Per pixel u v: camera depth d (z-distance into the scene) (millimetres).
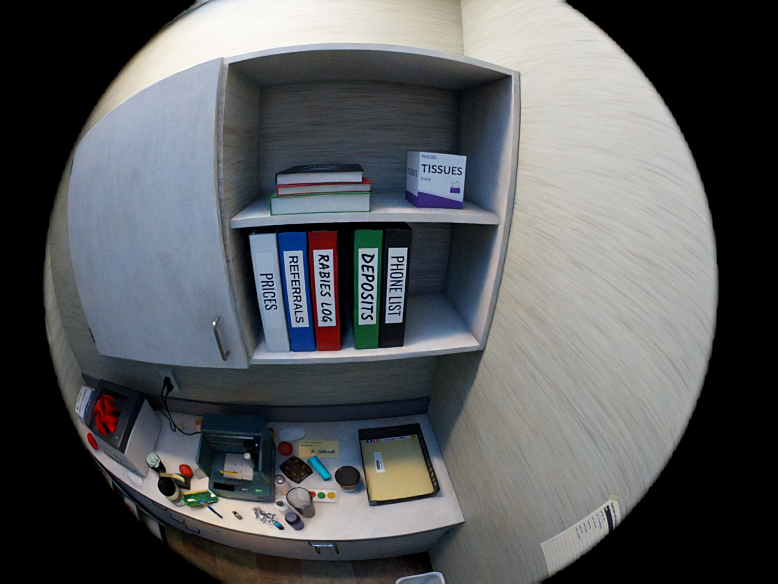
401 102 725
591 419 348
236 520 685
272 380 1095
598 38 170
